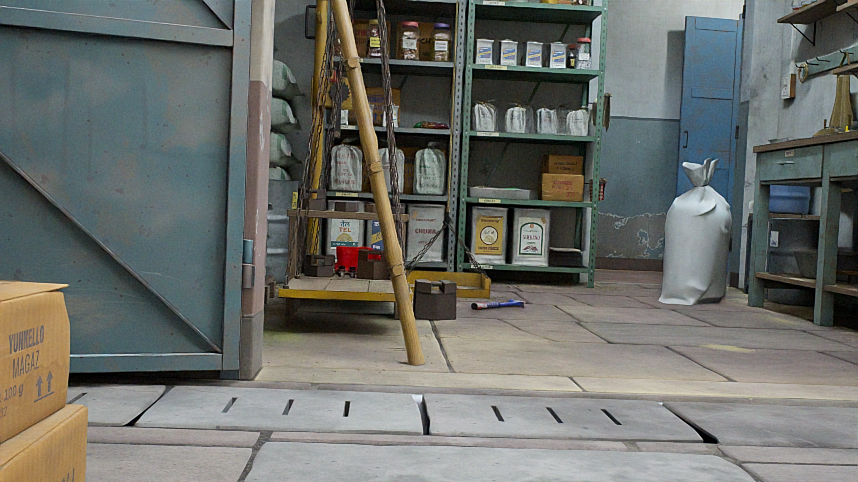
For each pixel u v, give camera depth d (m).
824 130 4.069
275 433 1.736
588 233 5.798
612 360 2.769
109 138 2.066
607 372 2.557
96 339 2.081
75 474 1.052
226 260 2.145
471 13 5.257
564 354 2.845
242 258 2.177
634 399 2.219
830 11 5.087
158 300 2.122
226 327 2.154
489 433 1.812
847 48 4.984
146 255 2.107
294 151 5.574
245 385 2.174
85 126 2.048
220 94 2.142
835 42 5.120
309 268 3.571
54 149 2.029
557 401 2.138
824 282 3.920
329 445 1.667
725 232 4.677
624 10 7.128
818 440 1.870
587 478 1.530
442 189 5.346
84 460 1.085
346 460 1.574
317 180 4.573
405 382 2.283
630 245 7.216
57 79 2.023
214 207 2.152
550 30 5.727
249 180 2.208
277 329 3.119
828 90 5.178
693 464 1.646
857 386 2.529
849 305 4.714
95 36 2.044
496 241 5.395
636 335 3.369
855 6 4.530
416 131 5.276
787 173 4.294
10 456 0.865
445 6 5.424
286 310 3.483
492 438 1.771
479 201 5.313
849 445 1.848
